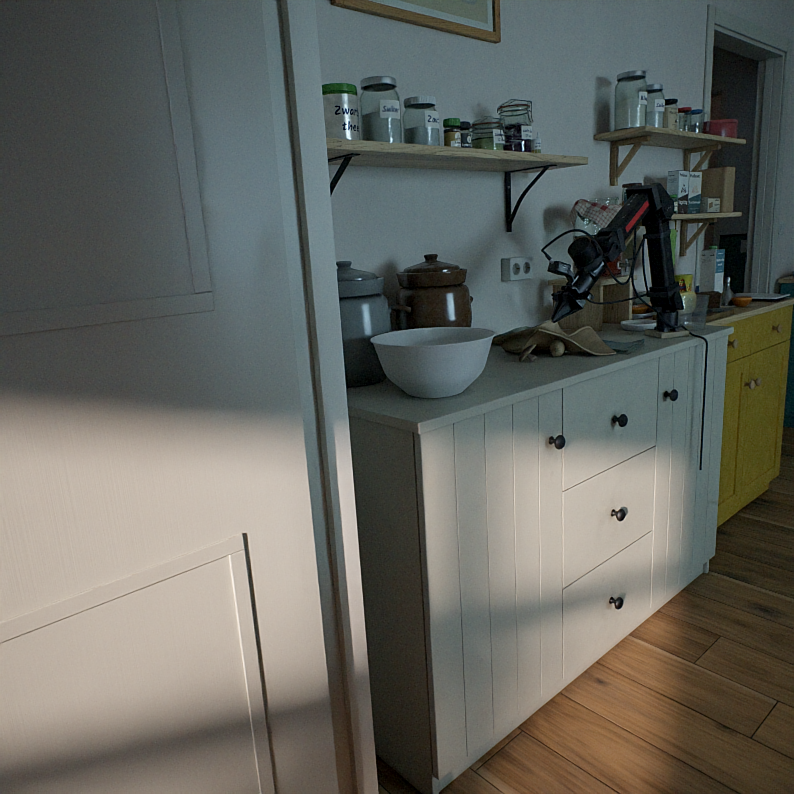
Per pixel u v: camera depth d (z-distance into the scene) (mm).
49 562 663
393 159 1591
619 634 1919
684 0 2653
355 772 1050
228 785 848
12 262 606
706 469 2102
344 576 976
